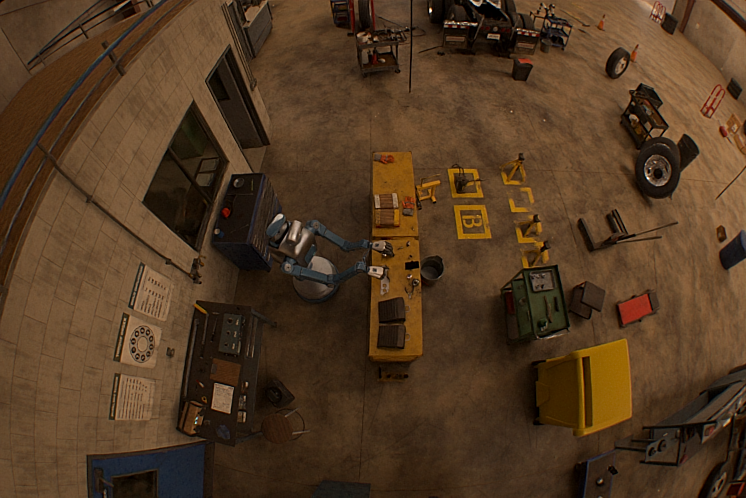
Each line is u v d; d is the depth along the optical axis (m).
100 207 1.761
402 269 2.978
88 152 1.666
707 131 4.540
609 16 8.574
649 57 6.663
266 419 2.582
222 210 3.418
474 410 2.869
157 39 2.253
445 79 6.001
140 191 2.273
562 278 3.523
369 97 5.878
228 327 2.775
